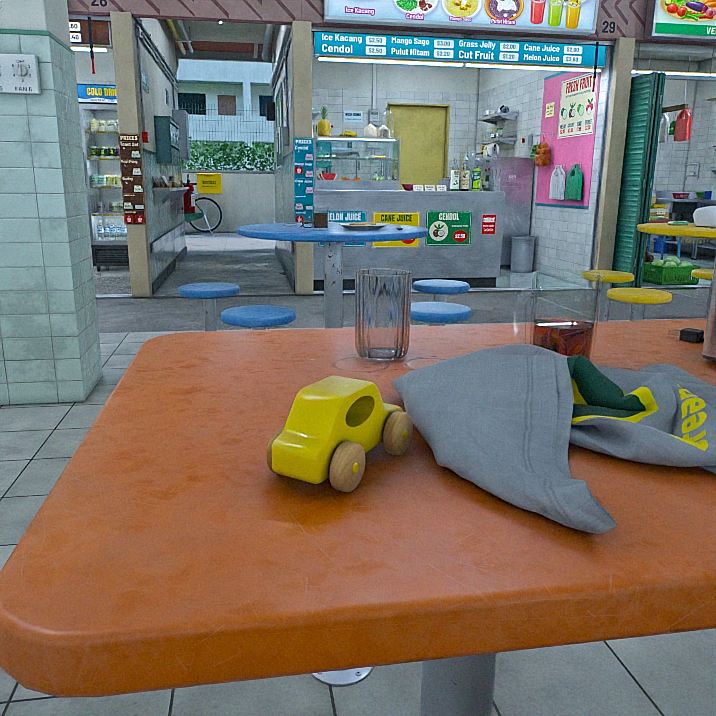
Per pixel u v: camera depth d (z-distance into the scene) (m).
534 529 0.396
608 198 6.179
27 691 1.281
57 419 2.748
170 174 7.640
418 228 3.166
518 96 8.005
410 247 6.212
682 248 10.287
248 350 0.815
